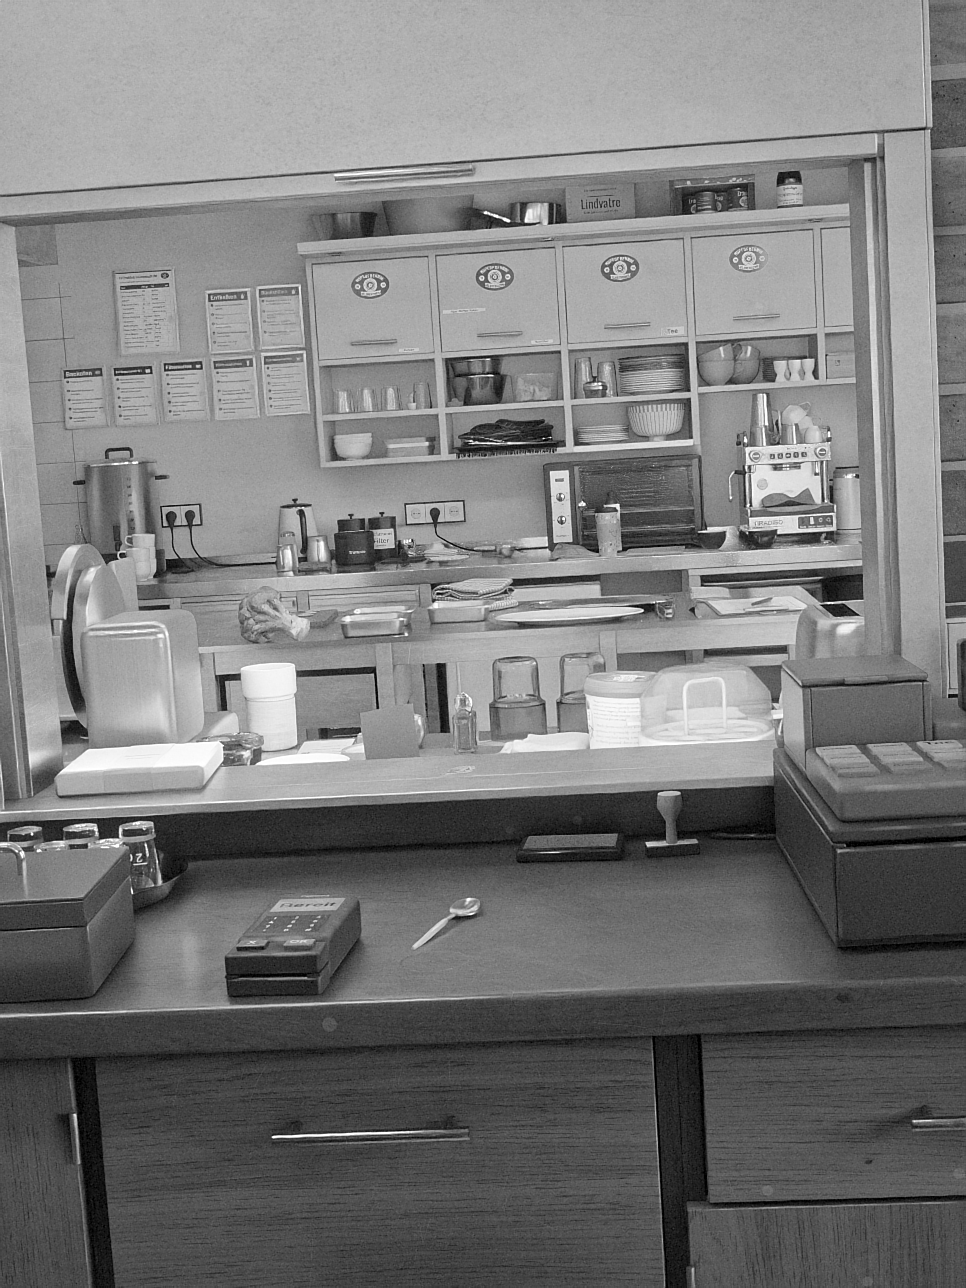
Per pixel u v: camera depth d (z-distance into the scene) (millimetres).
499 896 1732
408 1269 1484
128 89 1829
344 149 1822
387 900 1743
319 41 1810
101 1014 1454
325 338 6318
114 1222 1496
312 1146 1442
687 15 1784
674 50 1789
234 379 6650
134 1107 1482
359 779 1989
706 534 5976
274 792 1945
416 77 1809
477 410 6314
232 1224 1489
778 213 6013
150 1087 1479
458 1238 1478
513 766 2009
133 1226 1495
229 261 6605
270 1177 1482
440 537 6627
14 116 1840
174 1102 1480
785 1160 1451
